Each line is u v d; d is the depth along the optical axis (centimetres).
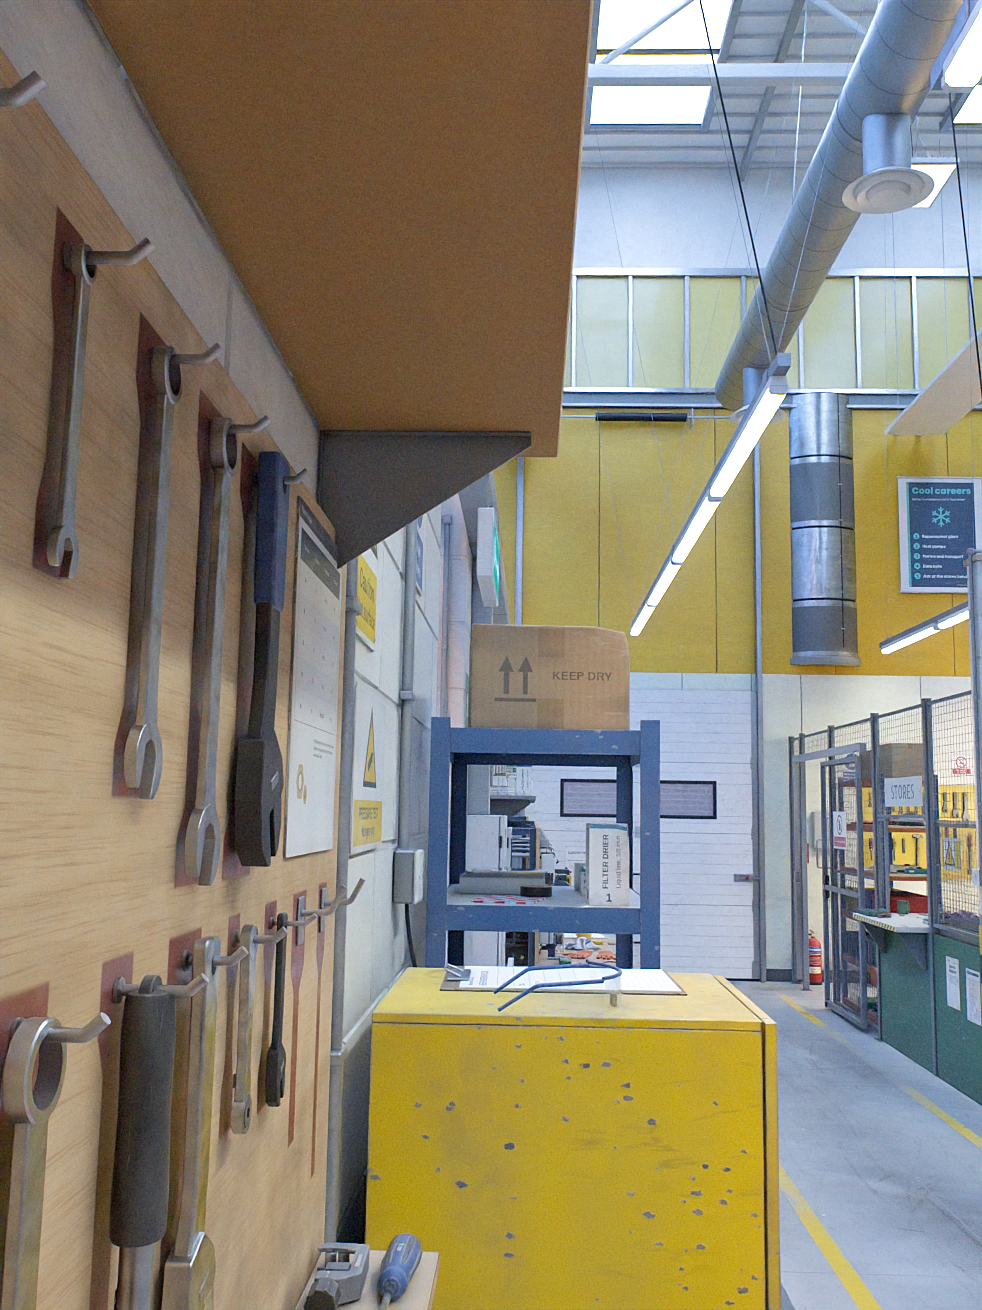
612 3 1006.1
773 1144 135.2
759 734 1169.4
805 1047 824.7
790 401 1219.2
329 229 79.4
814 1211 484.2
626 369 1235.3
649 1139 135.5
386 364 103.4
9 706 46.1
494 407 114.0
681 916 1151.1
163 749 65.5
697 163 1261.0
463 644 390.5
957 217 1246.9
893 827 880.8
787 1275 416.6
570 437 1224.9
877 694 1180.2
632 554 1206.5
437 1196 135.4
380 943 177.4
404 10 57.4
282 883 97.4
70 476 49.5
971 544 1194.0
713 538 1206.2
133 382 59.8
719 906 1151.3
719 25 1031.9
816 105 1156.2
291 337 97.8
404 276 86.2
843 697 1180.8
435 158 70.5
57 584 50.6
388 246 81.6
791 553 1201.1
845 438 1208.2
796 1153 566.6
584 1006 144.9
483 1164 135.7
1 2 48.9
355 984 152.1
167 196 71.1
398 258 83.4
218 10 57.7
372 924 168.8
